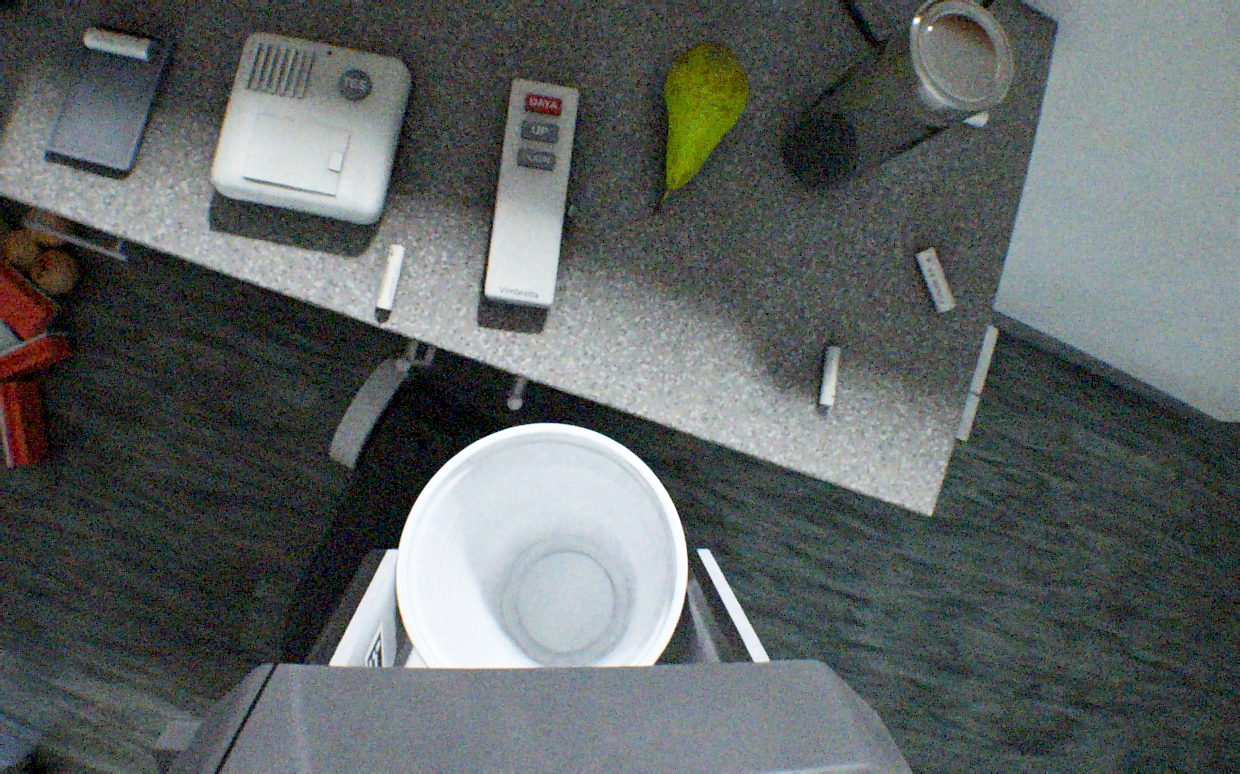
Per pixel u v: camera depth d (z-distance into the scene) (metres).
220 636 1.163
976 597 1.397
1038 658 1.428
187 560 1.153
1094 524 1.447
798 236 0.479
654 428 1.283
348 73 0.397
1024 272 1.055
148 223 0.411
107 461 1.130
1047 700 1.435
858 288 0.486
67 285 1.074
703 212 0.468
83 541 1.123
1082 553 1.443
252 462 1.171
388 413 1.082
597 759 0.084
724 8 0.469
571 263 0.454
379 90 0.403
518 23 0.447
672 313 0.465
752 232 0.474
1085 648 1.450
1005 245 0.506
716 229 0.469
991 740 1.412
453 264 0.442
